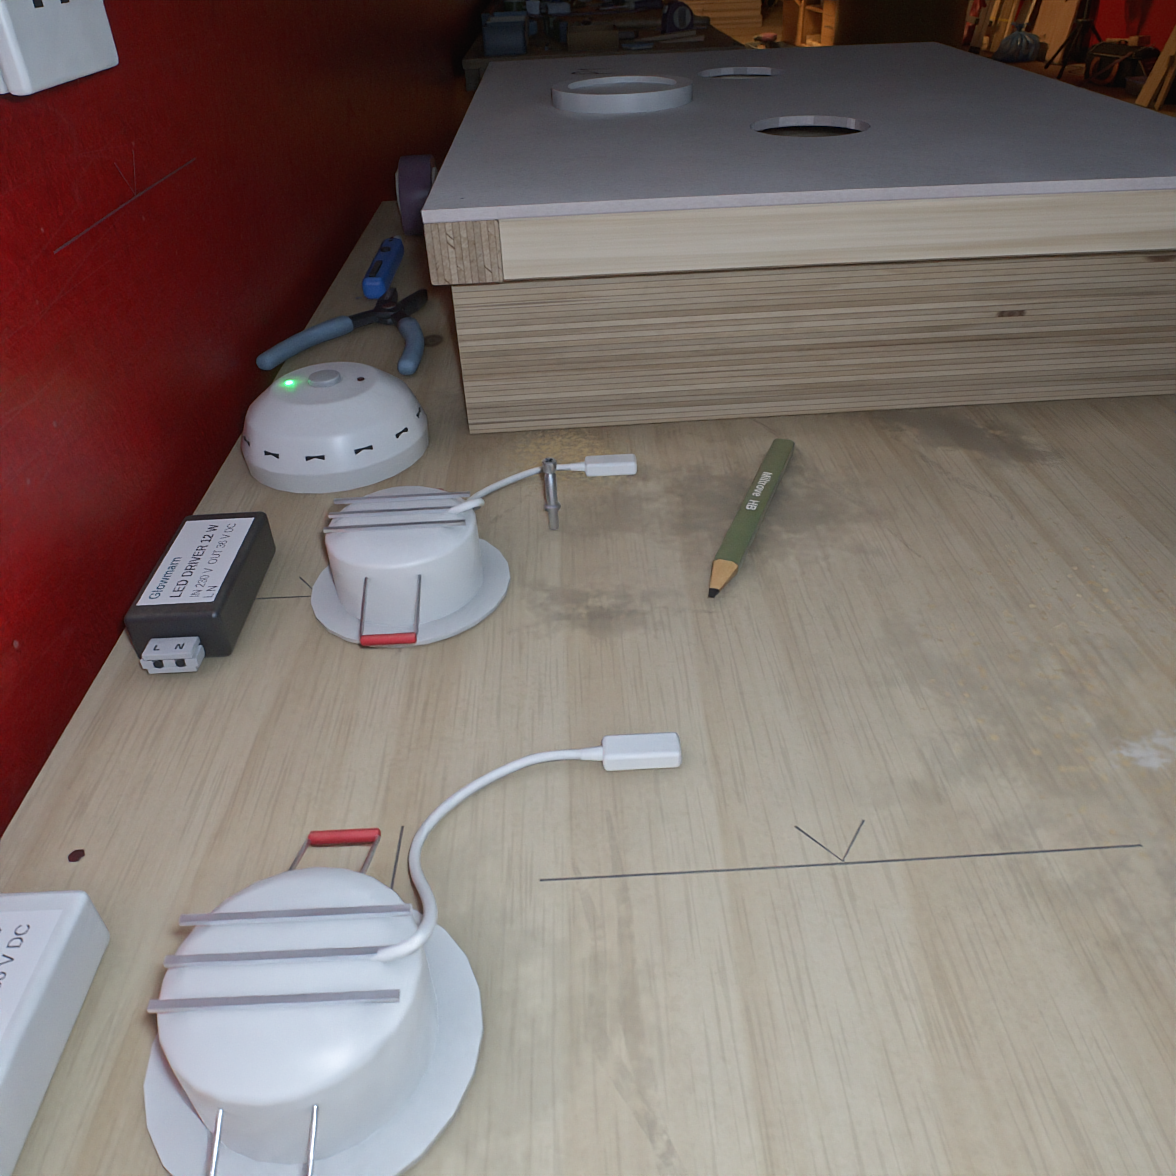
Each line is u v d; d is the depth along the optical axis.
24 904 0.269
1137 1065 0.242
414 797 0.329
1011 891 0.287
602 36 2.021
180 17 0.558
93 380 0.438
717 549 0.448
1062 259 0.516
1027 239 0.470
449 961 0.272
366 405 0.510
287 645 0.402
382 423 0.510
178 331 0.537
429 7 1.665
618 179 0.490
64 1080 0.250
